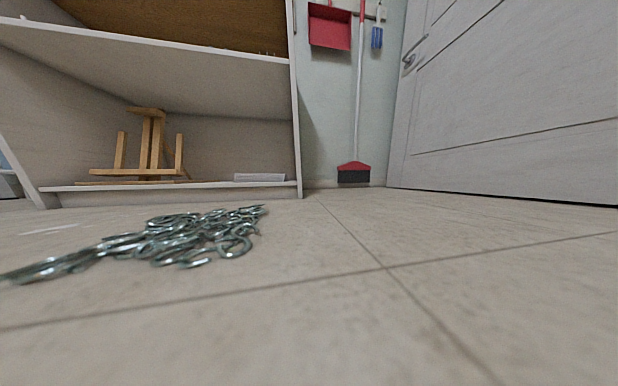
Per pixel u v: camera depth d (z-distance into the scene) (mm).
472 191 464
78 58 332
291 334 60
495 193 413
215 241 145
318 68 702
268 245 140
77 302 77
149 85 430
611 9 253
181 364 51
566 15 292
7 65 302
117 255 119
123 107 505
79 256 118
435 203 342
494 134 406
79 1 366
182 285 89
